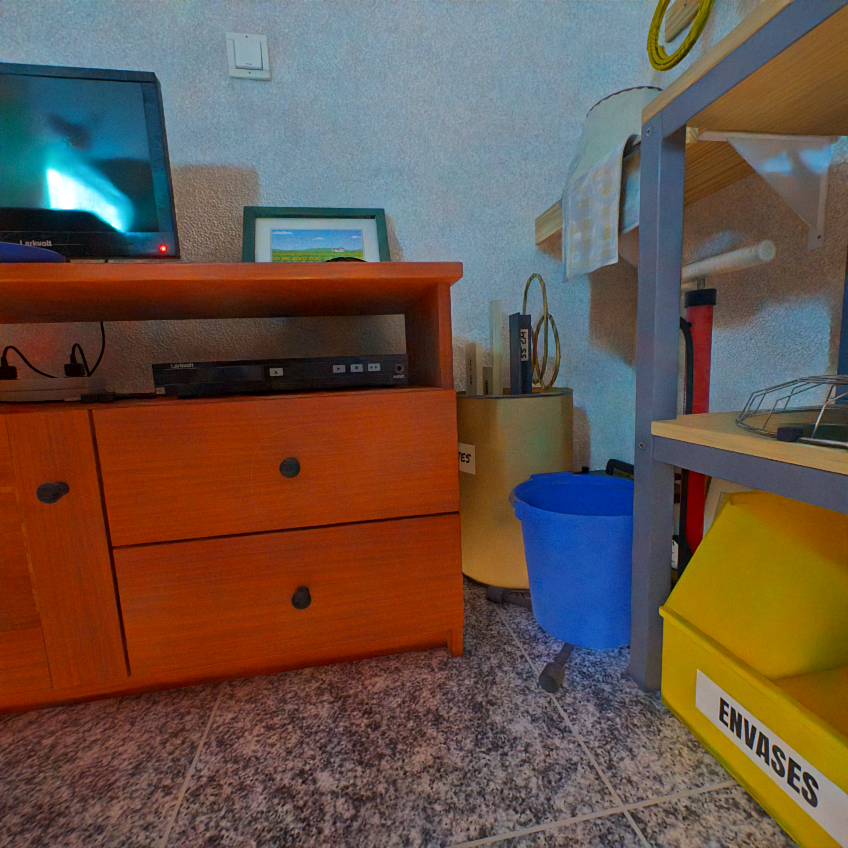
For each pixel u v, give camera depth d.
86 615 0.567
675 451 0.515
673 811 0.443
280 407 0.577
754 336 0.805
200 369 0.613
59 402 0.704
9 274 0.498
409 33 0.960
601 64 1.041
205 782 0.498
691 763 0.494
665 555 0.576
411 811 0.455
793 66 0.436
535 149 1.039
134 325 0.937
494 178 1.031
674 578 0.895
